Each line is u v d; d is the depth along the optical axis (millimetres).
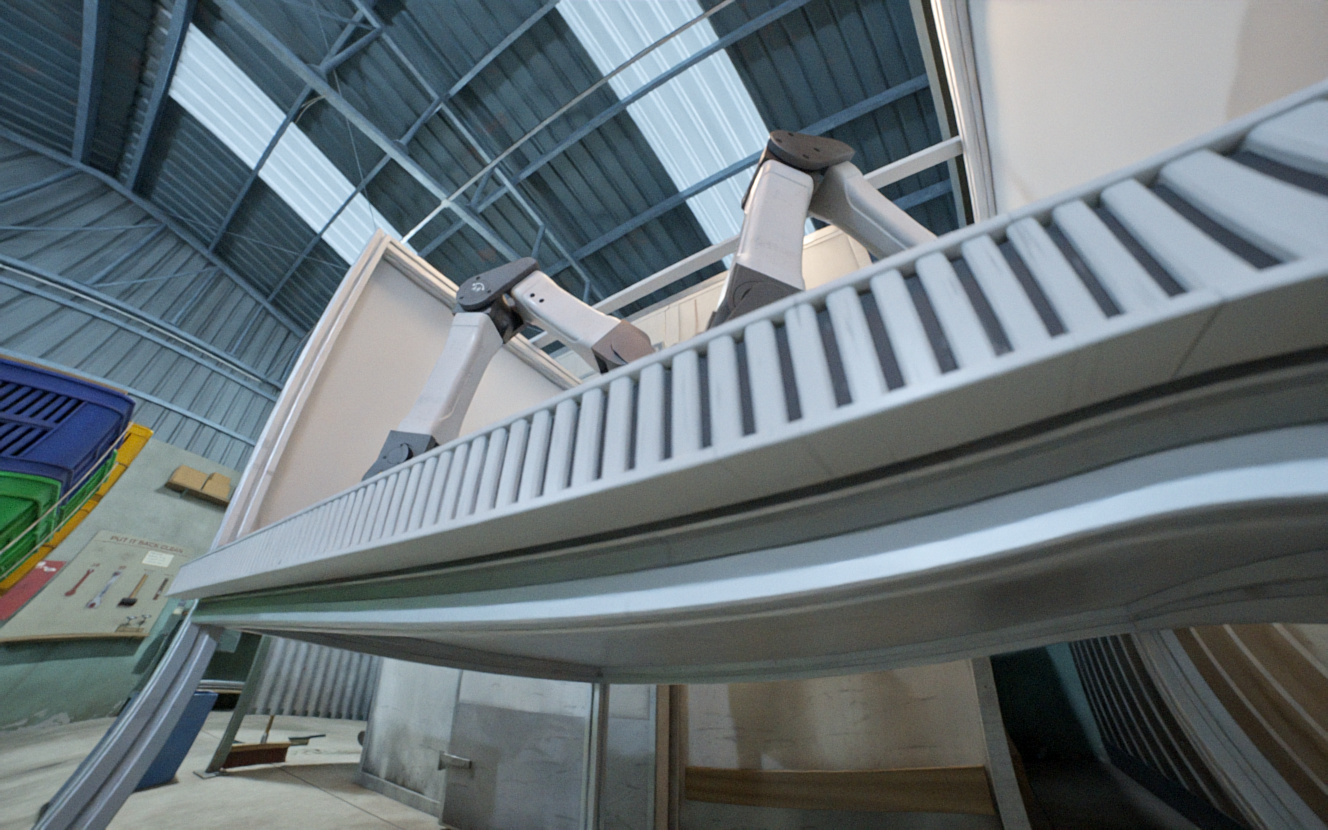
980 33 602
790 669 938
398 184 4547
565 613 173
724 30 3300
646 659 906
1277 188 72
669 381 147
